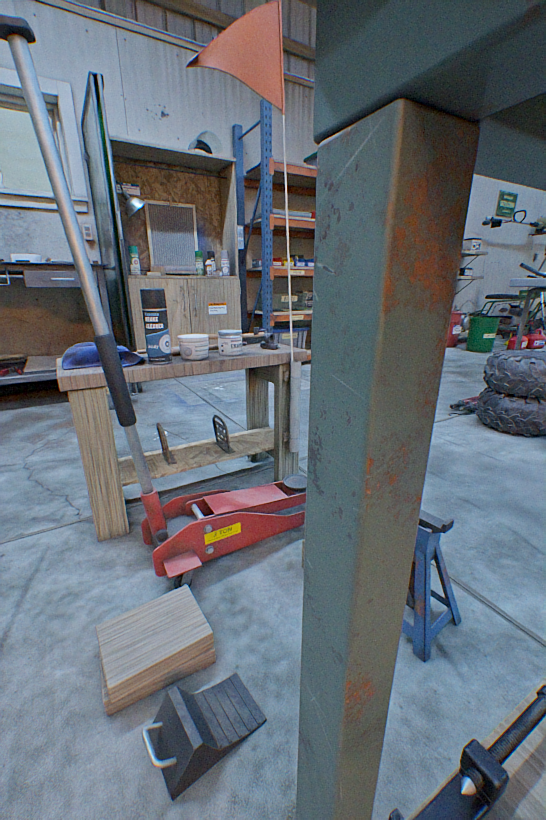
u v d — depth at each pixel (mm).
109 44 2486
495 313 5708
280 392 1204
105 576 912
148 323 951
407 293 98
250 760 553
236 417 2040
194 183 2879
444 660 699
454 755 557
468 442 1684
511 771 349
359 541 121
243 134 2912
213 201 2989
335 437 121
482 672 677
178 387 2681
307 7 3222
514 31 62
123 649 647
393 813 289
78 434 924
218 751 543
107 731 591
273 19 846
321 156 104
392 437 112
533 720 359
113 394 746
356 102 91
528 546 1005
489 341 3955
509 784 340
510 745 340
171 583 889
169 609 727
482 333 3937
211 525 899
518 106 100
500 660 698
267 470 1440
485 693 642
